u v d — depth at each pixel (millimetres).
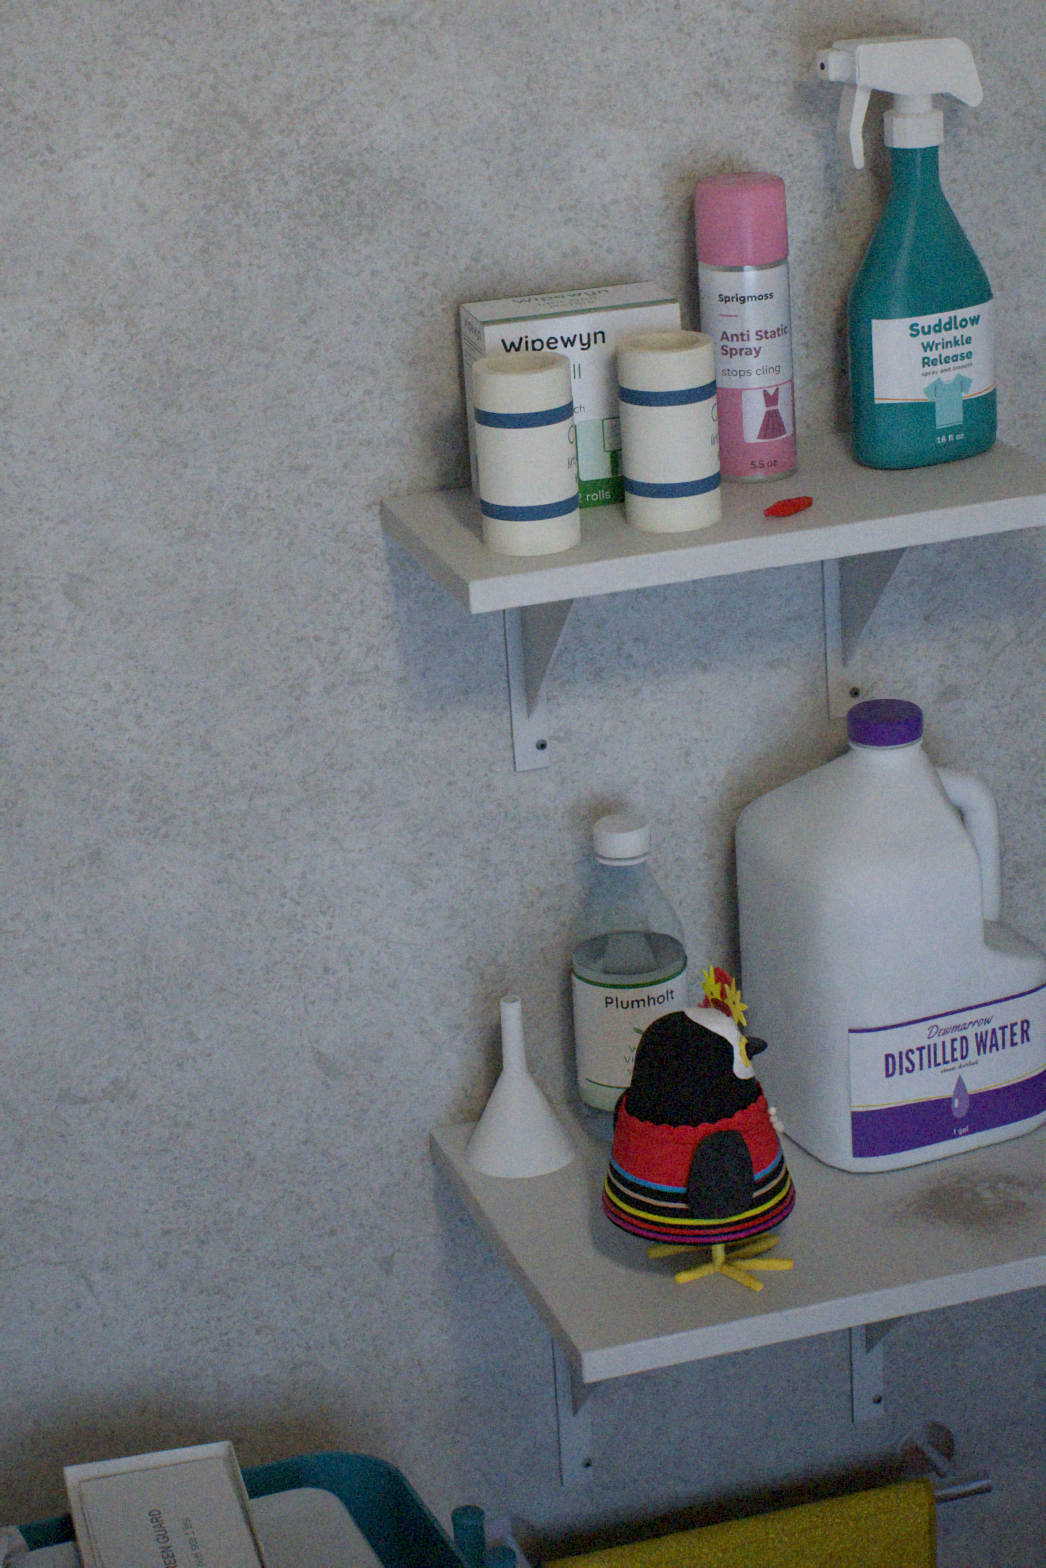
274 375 2031
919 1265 1974
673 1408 2290
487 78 2018
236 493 2044
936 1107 2076
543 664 2076
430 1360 2231
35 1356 2156
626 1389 2276
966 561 2182
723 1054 1943
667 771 2165
